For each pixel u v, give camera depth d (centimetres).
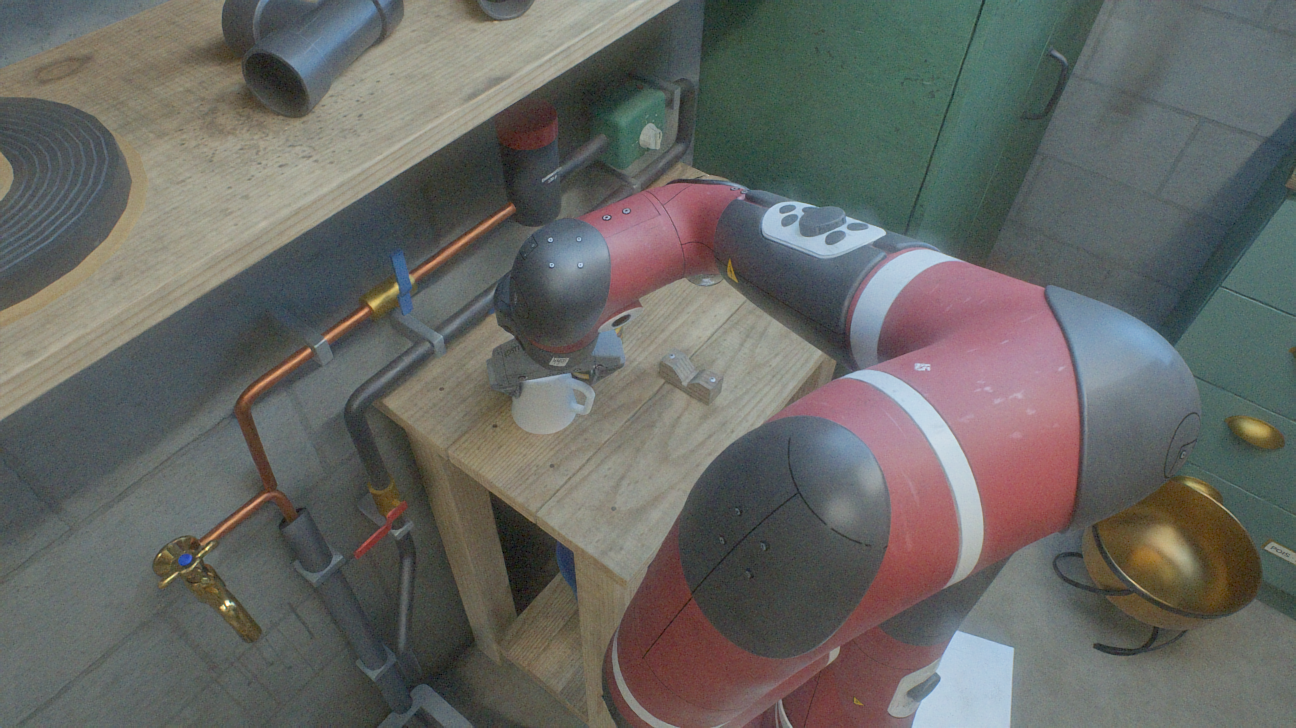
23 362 40.8
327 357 88.4
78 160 48.2
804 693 82.6
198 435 90.7
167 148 52.4
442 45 61.1
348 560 125.8
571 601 170.5
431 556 145.9
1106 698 172.8
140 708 104.6
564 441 104.0
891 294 48.4
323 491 112.9
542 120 96.8
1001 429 34.4
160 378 83.3
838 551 32.7
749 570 35.7
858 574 33.0
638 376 111.0
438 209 104.0
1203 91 167.7
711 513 38.0
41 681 89.8
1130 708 171.5
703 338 115.7
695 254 71.3
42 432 75.9
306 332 87.5
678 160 130.6
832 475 32.6
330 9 55.4
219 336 86.6
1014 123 152.9
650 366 112.2
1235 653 179.4
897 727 77.9
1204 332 153.8
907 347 46.4
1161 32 166.1
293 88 55.8
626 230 69.2
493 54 60.4
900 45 114.2
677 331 116.5
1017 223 210.7
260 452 92.9
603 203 121.0
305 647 127.9
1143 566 174.3
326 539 118.7
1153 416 36.1
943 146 119.3
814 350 114.5
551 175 101.3
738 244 62.4
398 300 90.9
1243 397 157.2
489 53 60.4
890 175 127.7
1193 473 173.3
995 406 34.9
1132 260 197.9
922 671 69.4
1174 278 194.2
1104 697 172.9
